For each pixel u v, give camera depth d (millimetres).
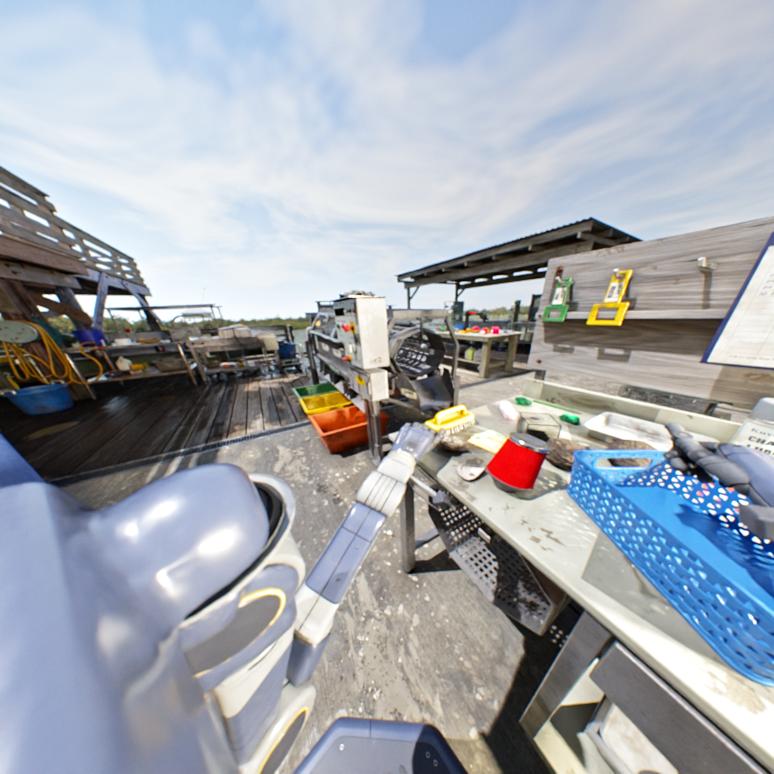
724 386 521
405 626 770
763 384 479
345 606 827
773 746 184
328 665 690
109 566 110
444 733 572
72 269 3208
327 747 452
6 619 75
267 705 221
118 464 1708
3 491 133
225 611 132
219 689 177
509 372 3857
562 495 437
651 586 291
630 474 434
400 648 720
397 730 468
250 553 143
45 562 94
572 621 769
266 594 160
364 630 763
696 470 311
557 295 713
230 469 179
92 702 60
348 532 334
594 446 588
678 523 367
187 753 65
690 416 578
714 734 217
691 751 237
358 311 921
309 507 1264
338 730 470
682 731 239
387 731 467
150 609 107
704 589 239
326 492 1367
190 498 145
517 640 729
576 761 454
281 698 250
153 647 89
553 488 455
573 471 423
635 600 278
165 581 117
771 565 304
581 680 552
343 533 333
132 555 118
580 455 425
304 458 1701
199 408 2740
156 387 3679
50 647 69
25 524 111
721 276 489
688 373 561
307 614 281
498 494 445
